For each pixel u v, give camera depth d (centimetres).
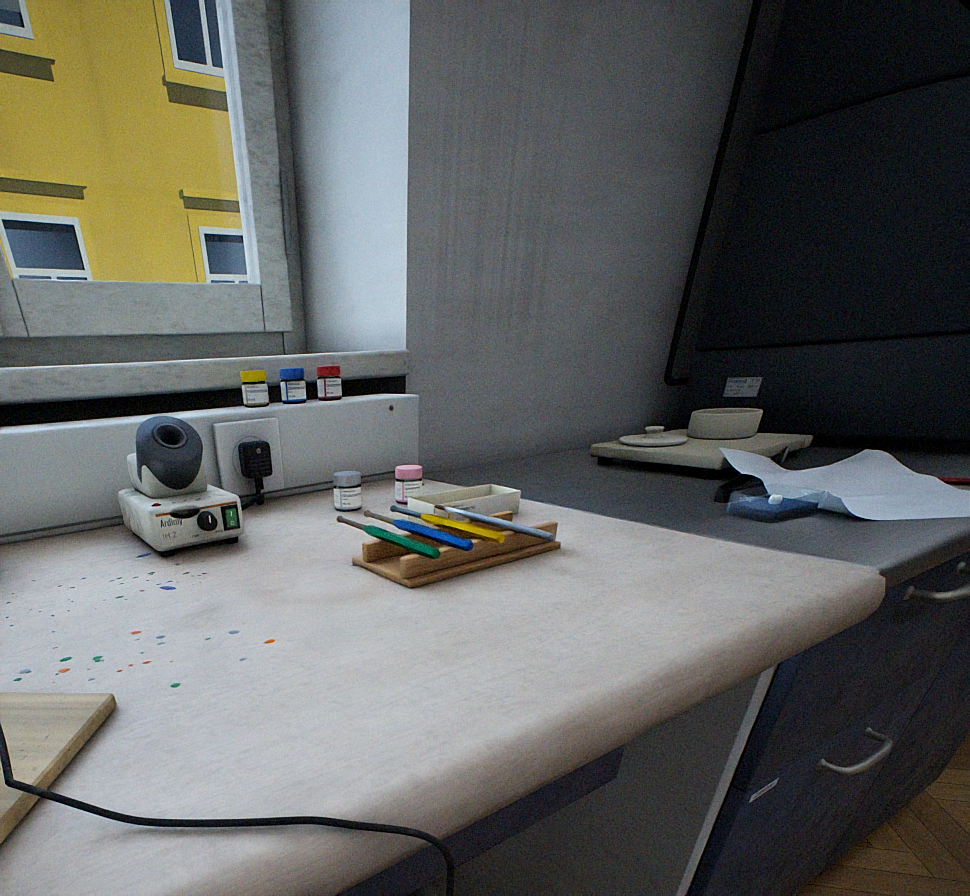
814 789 80.4
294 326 108.1
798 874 100.2
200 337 100.7
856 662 65.1
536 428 108.7
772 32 98.9
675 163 99.7
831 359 94.7
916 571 53.7
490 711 28.9
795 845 89.3
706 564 46.1
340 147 87.0
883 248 86.7
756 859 80.5
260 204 95.2
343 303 97.4
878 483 73.6
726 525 62.4
